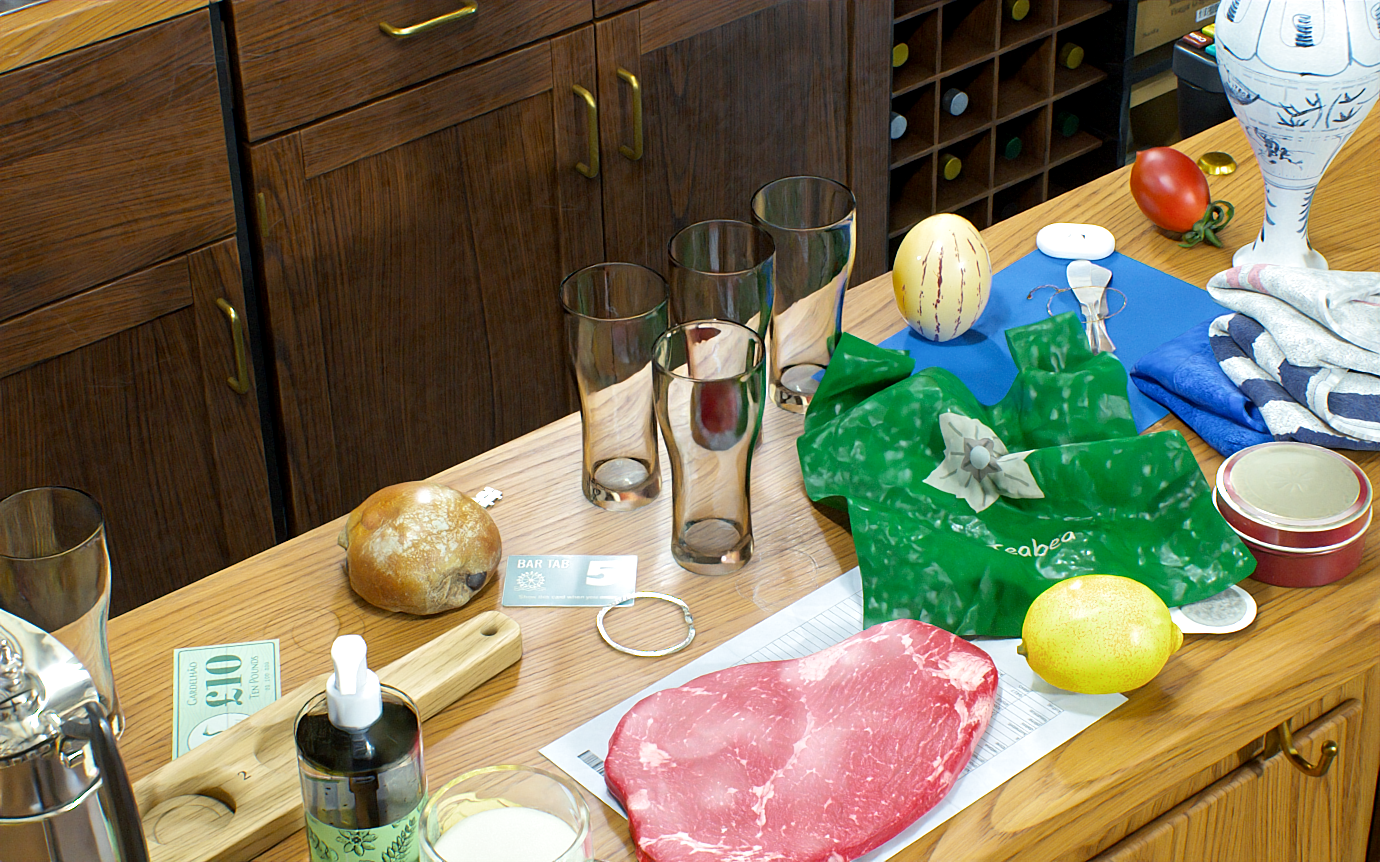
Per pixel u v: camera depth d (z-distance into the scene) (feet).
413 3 9.674
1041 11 12.192
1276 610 5.857
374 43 9.643
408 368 10.442
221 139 9.411
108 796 4.044
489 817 4.896
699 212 11.063
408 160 9.999
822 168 11.406
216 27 9.280
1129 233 7.143
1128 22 12.316
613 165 10.620
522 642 5.808
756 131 11.066
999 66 12.555
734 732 5.463
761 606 5.895
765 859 5.179
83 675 4.273
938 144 12.023
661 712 5.518
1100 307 6.821
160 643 5.824
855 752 5.414
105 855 4.309
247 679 5.721
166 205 9.387
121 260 9.369
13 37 8.736
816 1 10.959
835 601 5.901
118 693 5.692
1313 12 6.409
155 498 9.945
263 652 5.791
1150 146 13.941
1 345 9.214
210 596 5.953
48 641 4.288
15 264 9.110
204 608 5.920
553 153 10.429
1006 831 5.313
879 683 5.581
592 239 10.722
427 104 9.911
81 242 9.236
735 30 10.748
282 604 5.927
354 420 10.385
